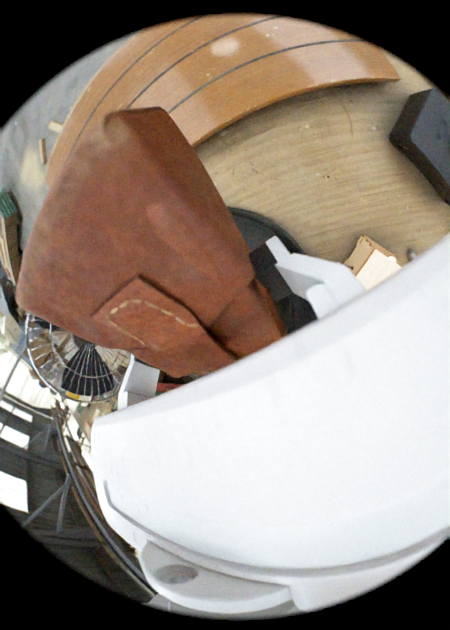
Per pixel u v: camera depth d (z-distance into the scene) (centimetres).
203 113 10.9
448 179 6.4
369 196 16.7
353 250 23.3
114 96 6.9
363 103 7.2
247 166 18.2
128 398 7.6
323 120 11.1
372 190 15.9
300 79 6.2
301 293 6.6
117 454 5.0
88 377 35.8
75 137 10.3
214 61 5.1
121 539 81.5
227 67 5.9
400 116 5.7
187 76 6.7
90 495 132.6
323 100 8.9
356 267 21.5
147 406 5.2
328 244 23.9
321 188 18.2
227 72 6.5
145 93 7.8
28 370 606.5
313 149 14.6
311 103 9.7
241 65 5.6
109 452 5.4
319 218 21.4
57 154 11.6
